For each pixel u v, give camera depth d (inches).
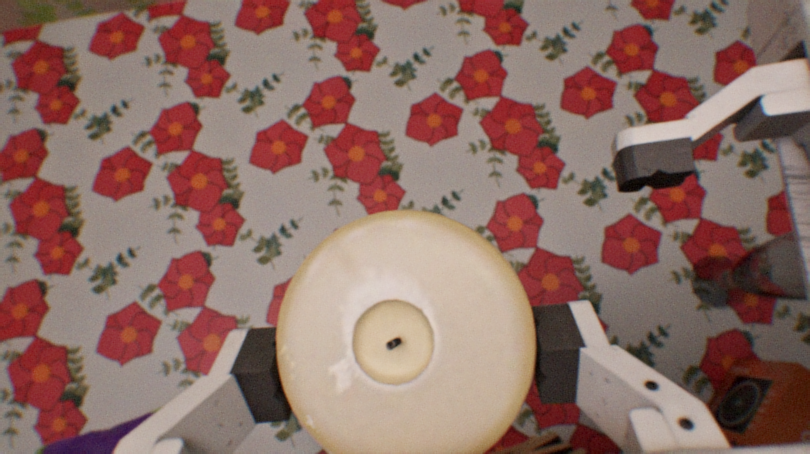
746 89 4.98
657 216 22.51
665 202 22.64
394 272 4.29
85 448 20.50
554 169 23.15
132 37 25.41
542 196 22.87
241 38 25.21
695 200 22.63
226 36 25.26
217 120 24.21
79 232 23.12
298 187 23.31
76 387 21.52
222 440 4.34
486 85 24.23
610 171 23.05
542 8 25.11
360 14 25.33
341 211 22.99
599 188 22.88
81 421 21.20
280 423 20.95
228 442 4.40
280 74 24.68
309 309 4.36
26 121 24.50
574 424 20.61
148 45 25.27
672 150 5.13
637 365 3.82
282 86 24.53
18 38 25.59
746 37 24.42
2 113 24.64
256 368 4.35
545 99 23.97
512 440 20.54
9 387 21.60
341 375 4.23
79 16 25.64
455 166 23.33
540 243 22.38
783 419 16.97
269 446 20.75
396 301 4.28
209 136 24.03
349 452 4.17
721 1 24.91
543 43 24.66
